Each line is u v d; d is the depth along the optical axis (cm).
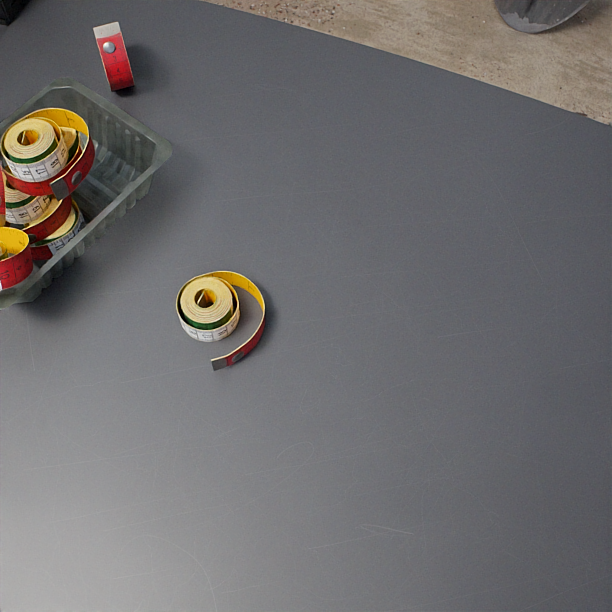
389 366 50.0
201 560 43.9
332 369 49.8
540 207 56.3
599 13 170.3
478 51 161.4
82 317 50.9
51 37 63.4
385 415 48.4
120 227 54.3
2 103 59.8
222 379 49.2
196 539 44.4
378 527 45.1
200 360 49.8
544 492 46.3
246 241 54.1
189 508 45.3
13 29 64.0
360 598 43.1
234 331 50.8
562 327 51.7
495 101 61.2
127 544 44.1
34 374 48.9
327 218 55.2
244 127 58.9
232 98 60.3
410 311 51.9
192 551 44.1
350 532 44.9
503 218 55.7
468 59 160.1
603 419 48.6
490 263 53.9
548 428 48.2
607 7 171.6
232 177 56.6
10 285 44.6
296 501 45.7
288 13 165.0
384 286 52.7
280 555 44.2
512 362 50.3
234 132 58.7
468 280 53.2
